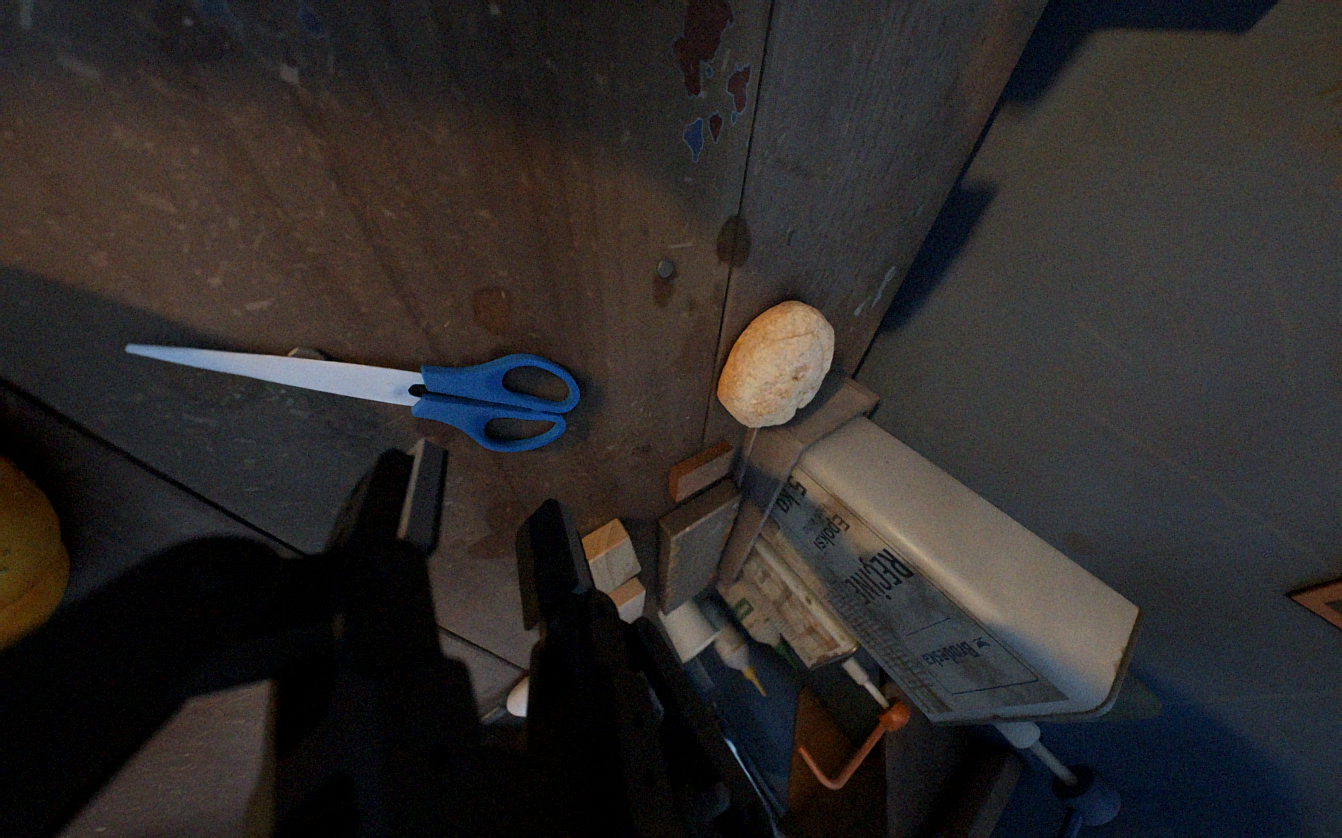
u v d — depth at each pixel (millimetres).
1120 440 281
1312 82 160
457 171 102
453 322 129
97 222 70
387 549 56
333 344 111
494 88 95
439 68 87
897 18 152
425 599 55
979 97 223
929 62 179
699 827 72
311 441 125
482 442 163
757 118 147
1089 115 228
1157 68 198
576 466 227
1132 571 305
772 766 1706
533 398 168
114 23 58
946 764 523
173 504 111
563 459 215
